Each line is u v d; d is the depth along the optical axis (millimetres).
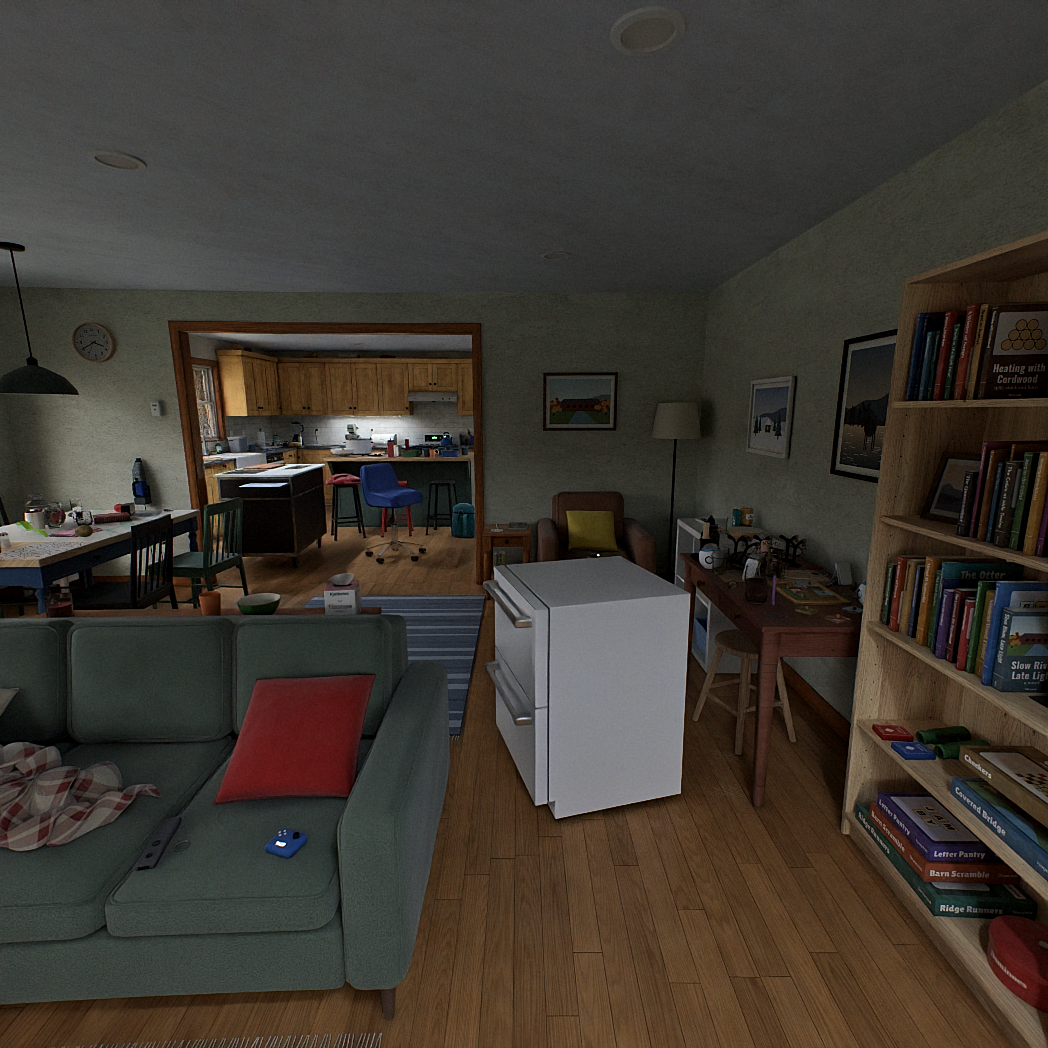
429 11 1401
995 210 1916
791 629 2121
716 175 2362
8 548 3302
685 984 1607
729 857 2043
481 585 5120
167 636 1919
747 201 2662
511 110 1843
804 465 3121
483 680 3337
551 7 1387
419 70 1634
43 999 1440
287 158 2202
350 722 1754
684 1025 1506
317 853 1479
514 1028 1497
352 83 1700
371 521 7658
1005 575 1701
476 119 1898
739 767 2541
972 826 1566
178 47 1556
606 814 2247
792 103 1827
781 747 2692
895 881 1906
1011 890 1754
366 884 1367
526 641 2142
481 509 5014
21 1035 1517
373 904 1378
